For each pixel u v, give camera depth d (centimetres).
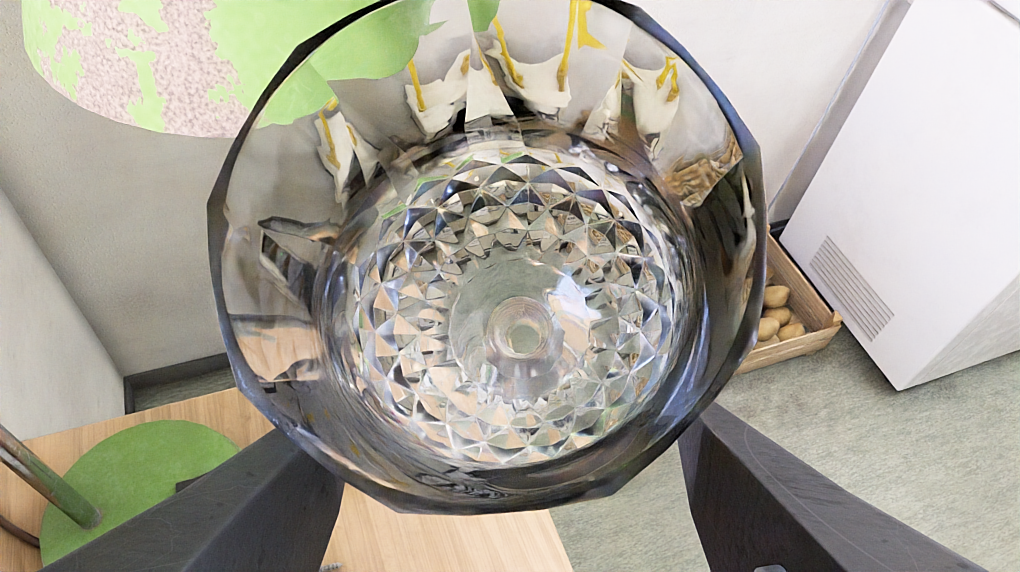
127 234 114.9
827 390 160.7
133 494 42.6
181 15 16.1
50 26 17.3
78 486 43.0
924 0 130.0
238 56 16.7
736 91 141.4
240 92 17.1
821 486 8.9
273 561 9.3
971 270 133.4
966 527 142.6
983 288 131.9
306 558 10.4
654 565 132.3
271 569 9.3
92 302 123.3
